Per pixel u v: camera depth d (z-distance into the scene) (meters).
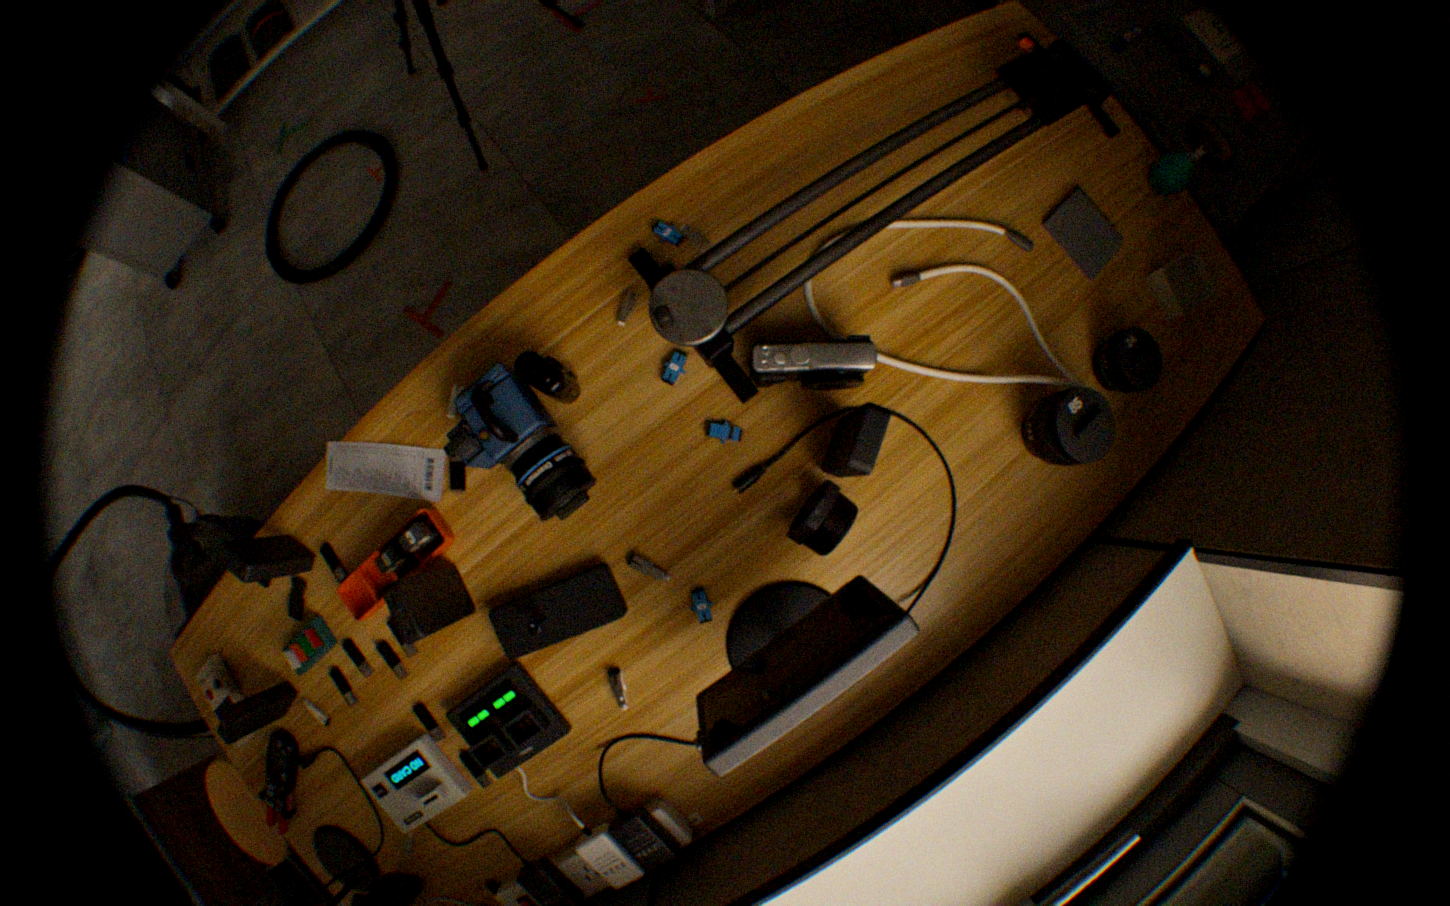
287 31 1.413
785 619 0.607
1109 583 0.529
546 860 0.565
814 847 0.489
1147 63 0.718
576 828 0.612
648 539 0.619
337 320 1.530
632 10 1.554
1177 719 0.446
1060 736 0.446
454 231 1.536
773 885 0.455
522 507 0.620
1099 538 0.627
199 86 1.501
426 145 1.543
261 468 1.521
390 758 0.585
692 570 0.619
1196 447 0.588
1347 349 0.399
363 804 0.611
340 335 1.529
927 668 0.617
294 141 1.546
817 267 0.573
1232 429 0.540
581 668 0.616
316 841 0.597
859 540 0.620
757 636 0.607
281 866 1.249
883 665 0.617
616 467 0.621
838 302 0.625
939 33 0.634
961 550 0.619
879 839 0.444
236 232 1.539
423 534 0.566
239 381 1.527
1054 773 0.445
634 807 0.565
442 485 0.620
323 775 0.612
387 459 0.620
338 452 0.621
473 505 0.620
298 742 0.611
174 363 1.529
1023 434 0.615
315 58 1.556
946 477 0.621
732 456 0.621
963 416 0.623
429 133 1.544
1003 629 0.624
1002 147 0.577
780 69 1.548
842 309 0.625
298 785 0.611
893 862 0.444
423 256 1.534
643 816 0.553
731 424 0.622
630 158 1.540
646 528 0.620
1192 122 0.695
